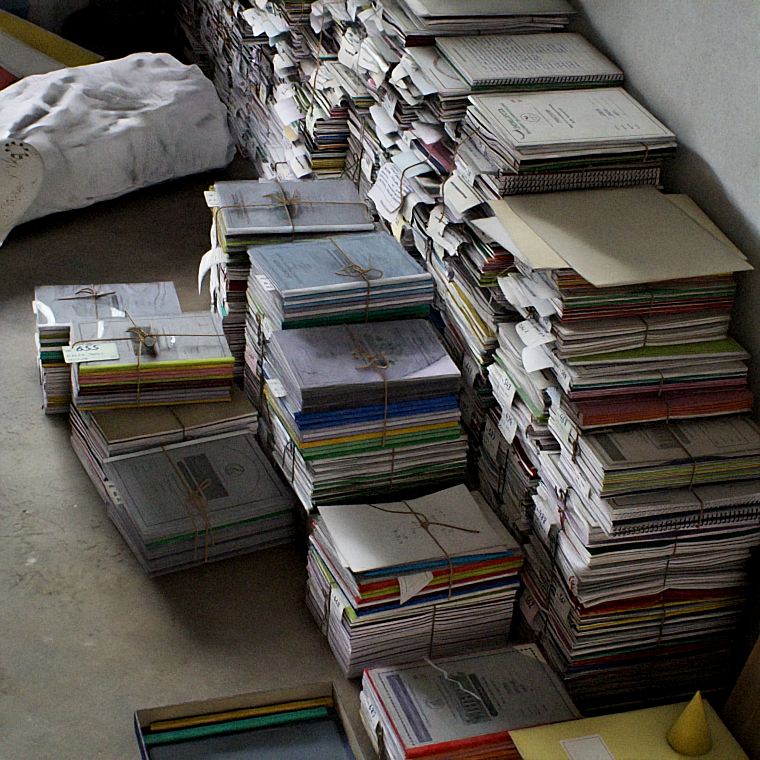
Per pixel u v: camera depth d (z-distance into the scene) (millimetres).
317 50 3677
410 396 2932
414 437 2975
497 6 3190
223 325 3422
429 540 2820
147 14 5536
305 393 2861
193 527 3015
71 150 4232
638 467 2511
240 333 3439
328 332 3043
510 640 2929
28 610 2914
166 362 3218
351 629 2754
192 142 4481
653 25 2919
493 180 2812
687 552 2652
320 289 3076
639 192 2823
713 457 2549
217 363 3238
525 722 2565
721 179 2730
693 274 2553
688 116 2823
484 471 2994
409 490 3044
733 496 2559
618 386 2591
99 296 3553
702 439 2596
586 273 2529
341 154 3763
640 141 2807
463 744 2507
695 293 2649
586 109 2895
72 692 2734
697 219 2740
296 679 2800
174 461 3135
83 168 4243
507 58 3043
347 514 2863
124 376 3203
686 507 2542
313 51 3685
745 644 2791
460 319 3070
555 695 2627
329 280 3113
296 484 3052
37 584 2980
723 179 2724
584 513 2584
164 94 4441
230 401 3288
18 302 3919
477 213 2871
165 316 3392
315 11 3702
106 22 5602
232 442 3203
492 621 2872
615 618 2664
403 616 2795
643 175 2860
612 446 2558
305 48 3773
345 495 2993
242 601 2976
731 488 2579
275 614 2950
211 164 4530
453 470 3053
